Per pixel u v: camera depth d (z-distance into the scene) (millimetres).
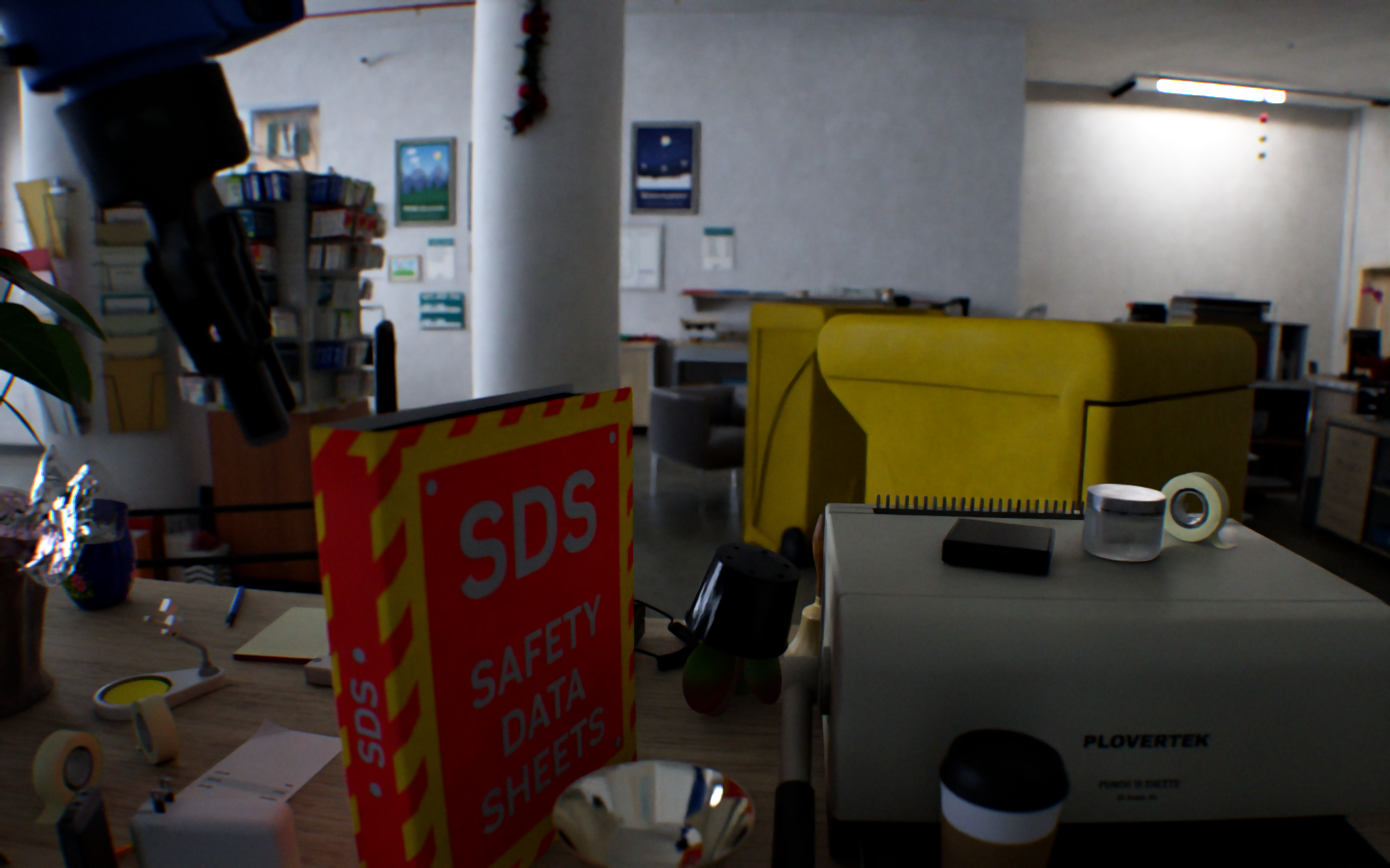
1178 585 567
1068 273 10812
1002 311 8628
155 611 967
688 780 469
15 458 6546
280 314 3399
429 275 8913
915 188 8467
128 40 300
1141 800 501
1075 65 9495
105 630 897
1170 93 10306
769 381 4495
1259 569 602
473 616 487
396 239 8873
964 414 1649
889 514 780
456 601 472
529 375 4900
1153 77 9401
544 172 4703
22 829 533
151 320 3586
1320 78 8914
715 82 8399
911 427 1747
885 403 1790
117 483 3691
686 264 8743
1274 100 10097
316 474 429
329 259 3526
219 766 646
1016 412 1564
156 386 3665
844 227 8581
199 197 352
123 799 585
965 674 493
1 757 620
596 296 4992
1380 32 7224
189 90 327
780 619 764
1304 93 9292
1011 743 440
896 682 496
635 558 4493
